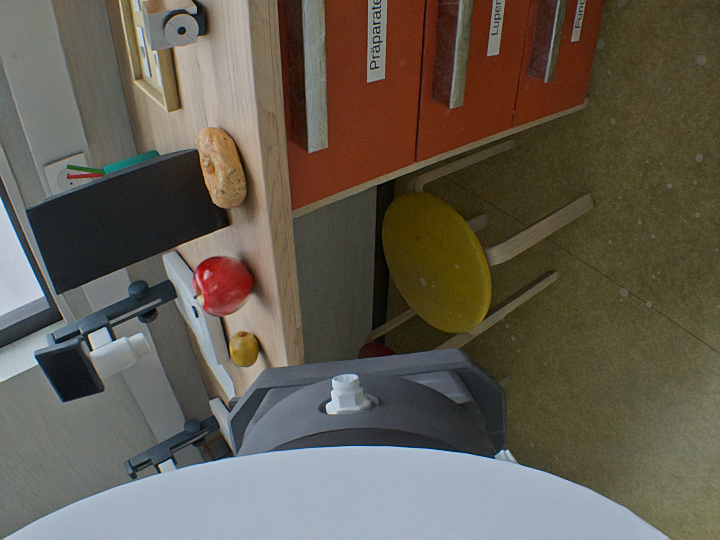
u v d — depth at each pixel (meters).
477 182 1.280
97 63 0.859
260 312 0.684
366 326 1.906
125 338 0.876
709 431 0.944
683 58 0.729
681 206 0.844
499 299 1.385
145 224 0.578
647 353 1.029
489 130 0.734
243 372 0.938
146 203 0.575
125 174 0.554
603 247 1.034
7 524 1.276
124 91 0.905
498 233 1.290
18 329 1.146
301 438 0.110
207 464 0.056
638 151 0.878
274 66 0.435
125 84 0.877
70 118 0.835
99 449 1.375
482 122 0.713
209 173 0.560
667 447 1.058
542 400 1.388
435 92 0.612
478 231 1.350
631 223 0.953
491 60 0.654
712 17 0.662
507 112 0.739
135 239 0.574
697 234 0.835
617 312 1.064
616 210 0.972
